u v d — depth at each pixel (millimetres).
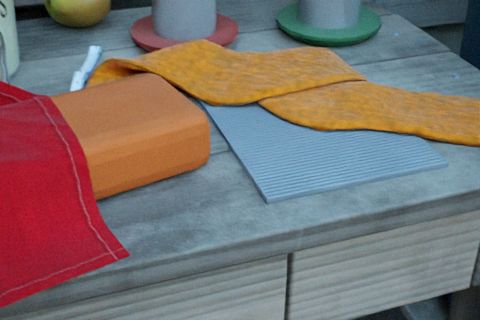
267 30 809
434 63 731
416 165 556
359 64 732
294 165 554
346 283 587
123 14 840
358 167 553
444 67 723
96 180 500
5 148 481
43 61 725
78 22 776
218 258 484
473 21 850
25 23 812
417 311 1047
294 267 557
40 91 667
